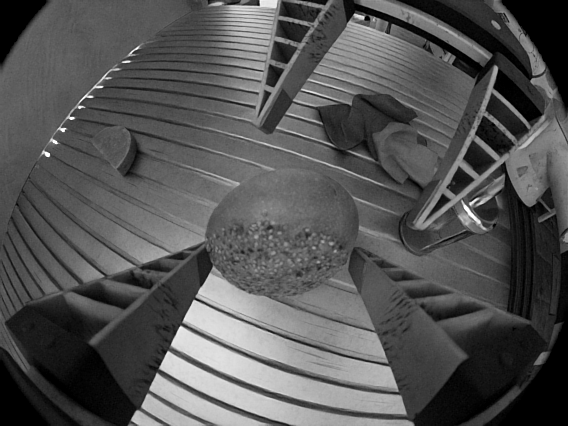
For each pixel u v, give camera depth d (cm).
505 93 5.2
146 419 18.7
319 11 7.5
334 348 24.8
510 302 23.0
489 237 29.3
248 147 34.6
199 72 44.0
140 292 5.5
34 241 27.9
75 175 33.3
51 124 36.7
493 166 5.5
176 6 56.0
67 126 39.4
